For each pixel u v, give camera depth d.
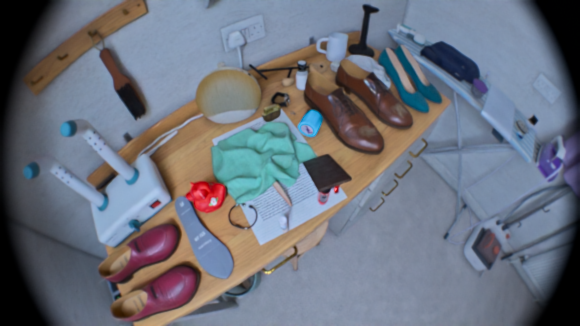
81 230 0.609
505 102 0.663
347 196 0.513
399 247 1.224
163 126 0.620
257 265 0.437
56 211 0.468
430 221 1.290
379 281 1.125
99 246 0.740
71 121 0.230
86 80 0.360
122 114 0.512
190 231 0.469
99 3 0.258
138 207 0.434
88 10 0.249
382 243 1.249
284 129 0.599
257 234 0.474
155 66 0.494
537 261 0.711
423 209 1.341
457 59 0.721
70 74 0.312
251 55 0.686
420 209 1.343
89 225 0.634
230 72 0.530
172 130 0.640
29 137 0.286
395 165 0.668
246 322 1.031
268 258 0.445
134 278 0.406
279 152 0.568
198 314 0.601
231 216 0.497
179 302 0.367
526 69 0.537
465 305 0.931
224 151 0.562
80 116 0.402
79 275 0.548
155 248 0.415
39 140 0.319
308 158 0.563
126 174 0.435
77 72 0.326
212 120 0.632
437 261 1.139
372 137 0.548
